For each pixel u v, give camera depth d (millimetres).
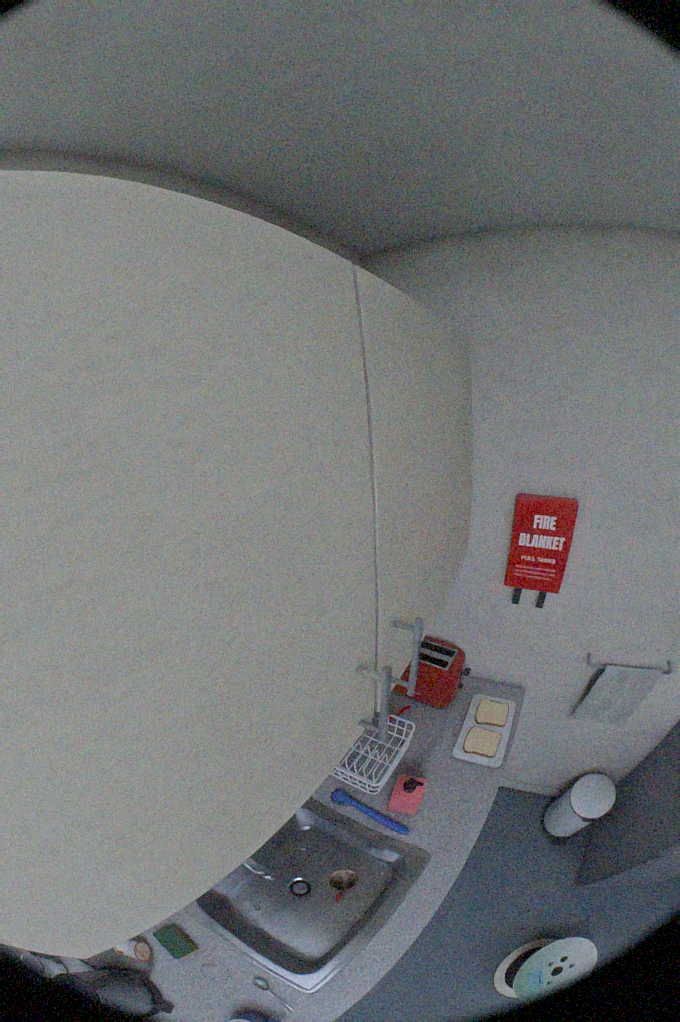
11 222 60
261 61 140
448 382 546
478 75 132
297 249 199
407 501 404
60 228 79
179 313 138
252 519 193
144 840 110
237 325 168
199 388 154
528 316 633
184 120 225
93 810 90
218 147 306
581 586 706
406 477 394
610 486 610
